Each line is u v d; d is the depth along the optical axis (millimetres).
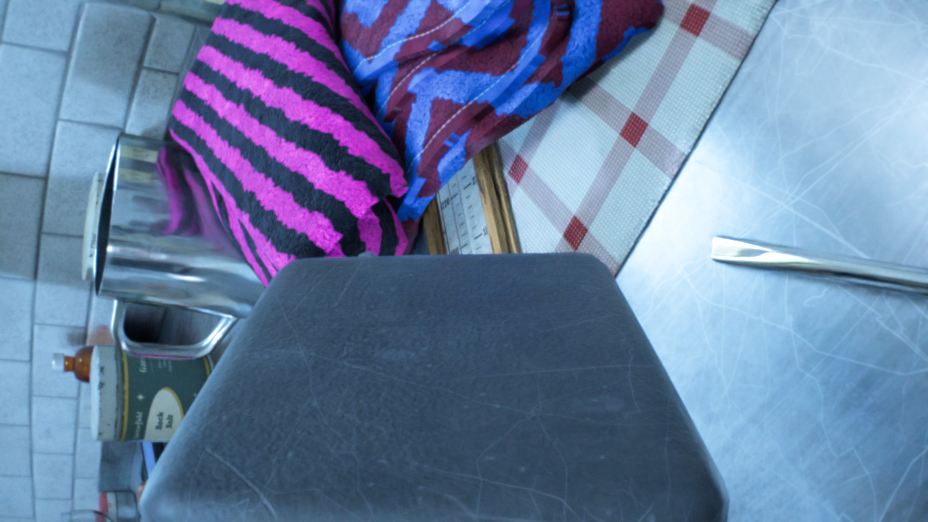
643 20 198
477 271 54
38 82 532
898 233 137
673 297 195
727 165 182
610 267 215
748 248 167
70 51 531
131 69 574
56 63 530
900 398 132
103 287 339
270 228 243
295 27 279
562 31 211
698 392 184
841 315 149
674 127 197
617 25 200
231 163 288
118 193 327
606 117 222
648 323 202
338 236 229
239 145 285
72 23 512
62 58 530
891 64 138
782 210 166
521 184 256
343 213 229
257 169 267
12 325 702
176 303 371
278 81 268
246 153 278
